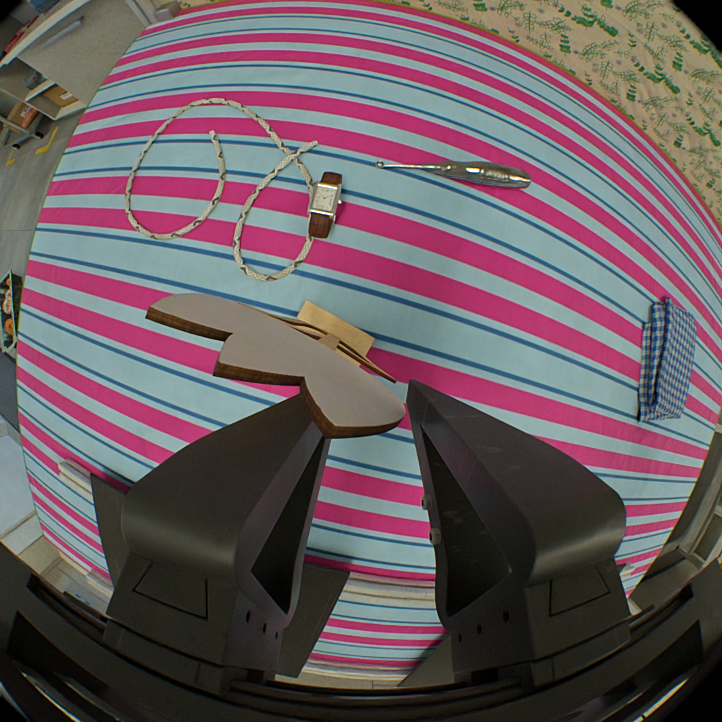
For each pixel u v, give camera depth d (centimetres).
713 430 33.6
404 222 30.4
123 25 26.1
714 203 24.2
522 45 25.3
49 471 35.1
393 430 33.1
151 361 32.4
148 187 29.8
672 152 24.6
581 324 31.4
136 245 30.7
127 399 33.0
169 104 28.1
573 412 32.8
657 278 30.2
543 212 29.8
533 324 31.5
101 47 31.0
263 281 31.3
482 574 5.8
